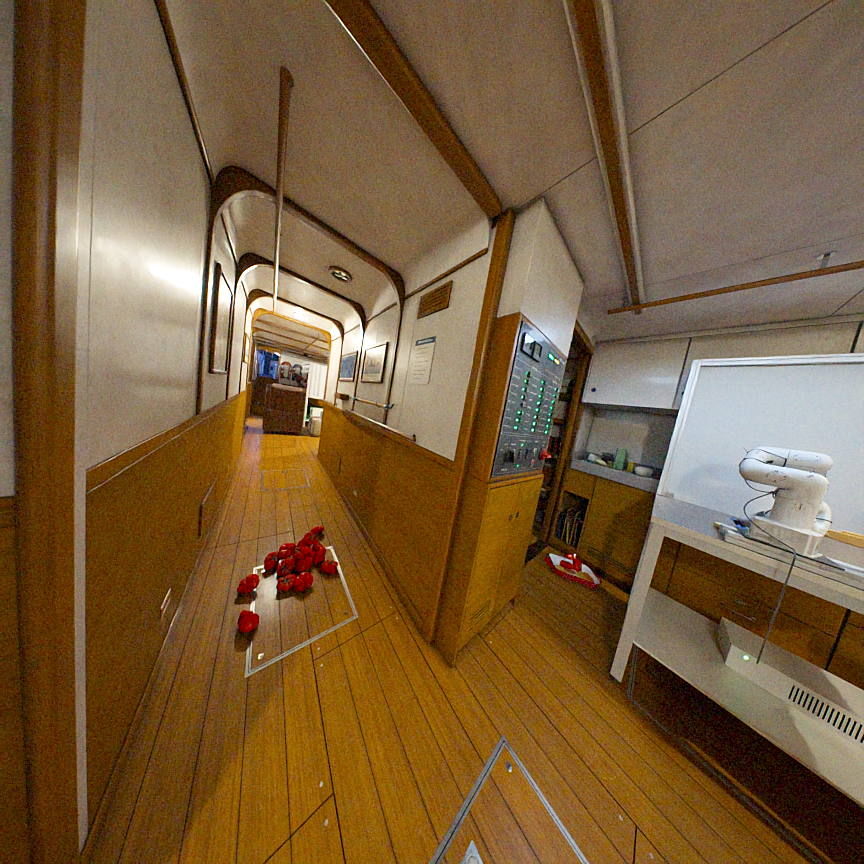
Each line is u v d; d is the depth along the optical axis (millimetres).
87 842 447
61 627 343
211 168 788
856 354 981
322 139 743
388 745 708
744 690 873
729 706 805
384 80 560
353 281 1663
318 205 1021
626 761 769
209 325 1019
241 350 2117
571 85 528
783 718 795
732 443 1252
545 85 535
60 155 275
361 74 574
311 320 2878
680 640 1059
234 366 1811
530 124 611
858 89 455
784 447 1123
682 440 1405
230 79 628
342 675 864
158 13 441
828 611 1061
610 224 853
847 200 640
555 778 703
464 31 480
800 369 1105
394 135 695
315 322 2936
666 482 1421
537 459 1205
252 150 822
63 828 374
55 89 261
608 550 1755
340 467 2429
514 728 804
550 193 782
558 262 960
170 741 632
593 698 943
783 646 1145
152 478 620
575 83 523
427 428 1182
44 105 256
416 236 1100
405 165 778
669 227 821
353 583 1298
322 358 6300
